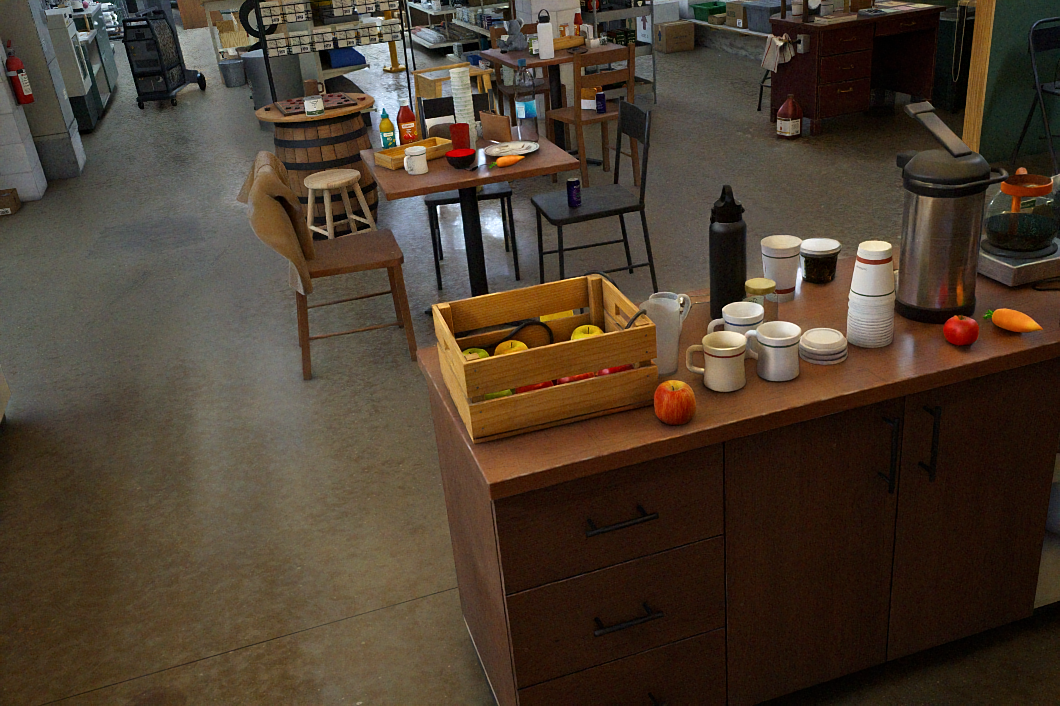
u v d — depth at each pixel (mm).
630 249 5077
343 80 9005
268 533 3061
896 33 6647
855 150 6351
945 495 2078
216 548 3015
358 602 2720
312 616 2685
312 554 2940
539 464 1721
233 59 11061
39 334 4752
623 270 4816
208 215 6371
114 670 2570
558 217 4193
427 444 3464
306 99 5249
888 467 1997
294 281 3810
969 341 1959
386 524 3045
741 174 6109
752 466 1888
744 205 5553
